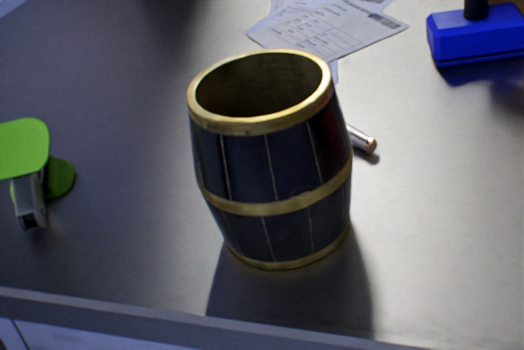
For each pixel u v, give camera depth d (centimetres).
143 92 51.1
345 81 49.4
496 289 32.0
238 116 36.8
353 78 49.6
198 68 53.4
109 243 37.5
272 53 34.9
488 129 42.7
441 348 29.6
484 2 48.0
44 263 36.7
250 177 30.7
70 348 115.5
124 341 110.0
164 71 53.6
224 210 32.3
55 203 41.0
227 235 34.1
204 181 32.4
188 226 38.0
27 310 35.6
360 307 31.9
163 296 33.8
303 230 32.8
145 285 34.6
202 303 33.2
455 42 48.3
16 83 54.5
